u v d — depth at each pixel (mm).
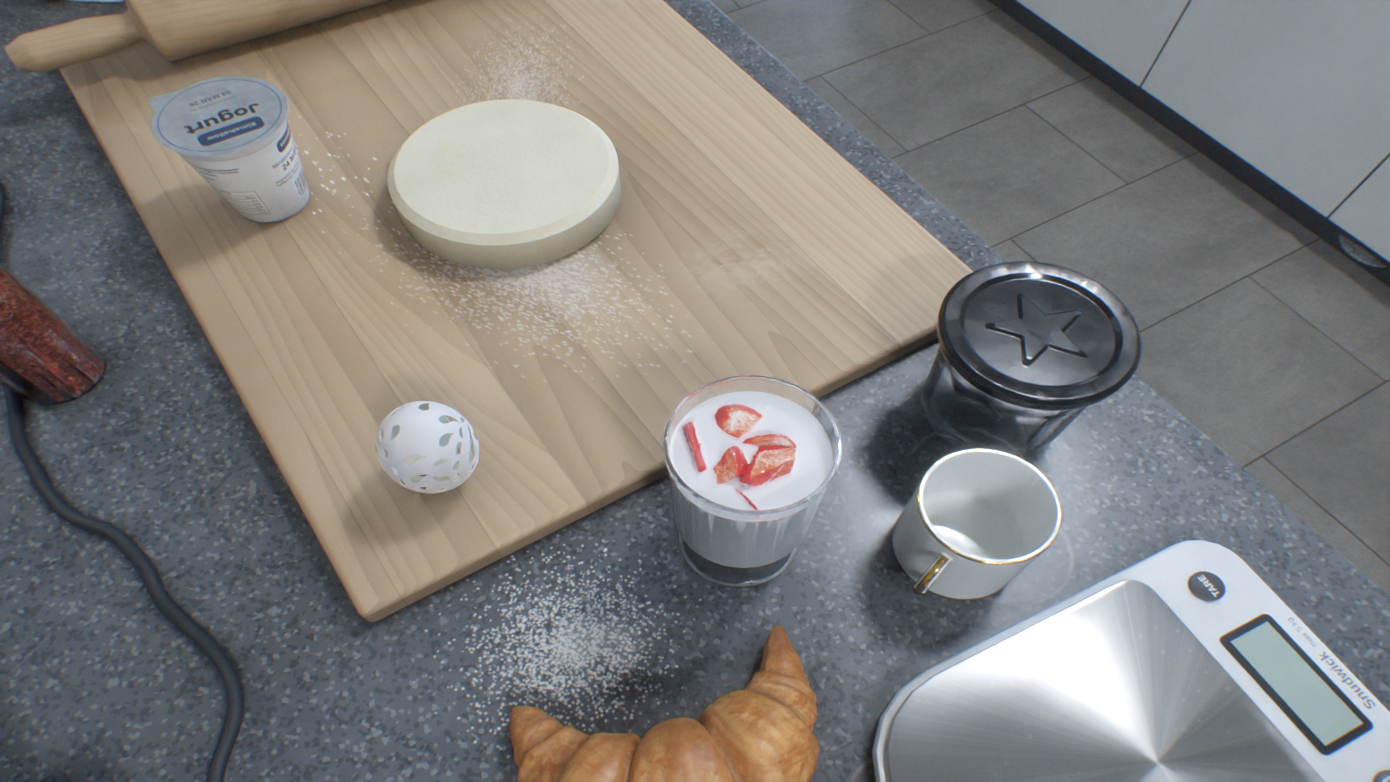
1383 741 401
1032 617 431
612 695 423
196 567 454
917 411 506
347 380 493
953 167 1855
